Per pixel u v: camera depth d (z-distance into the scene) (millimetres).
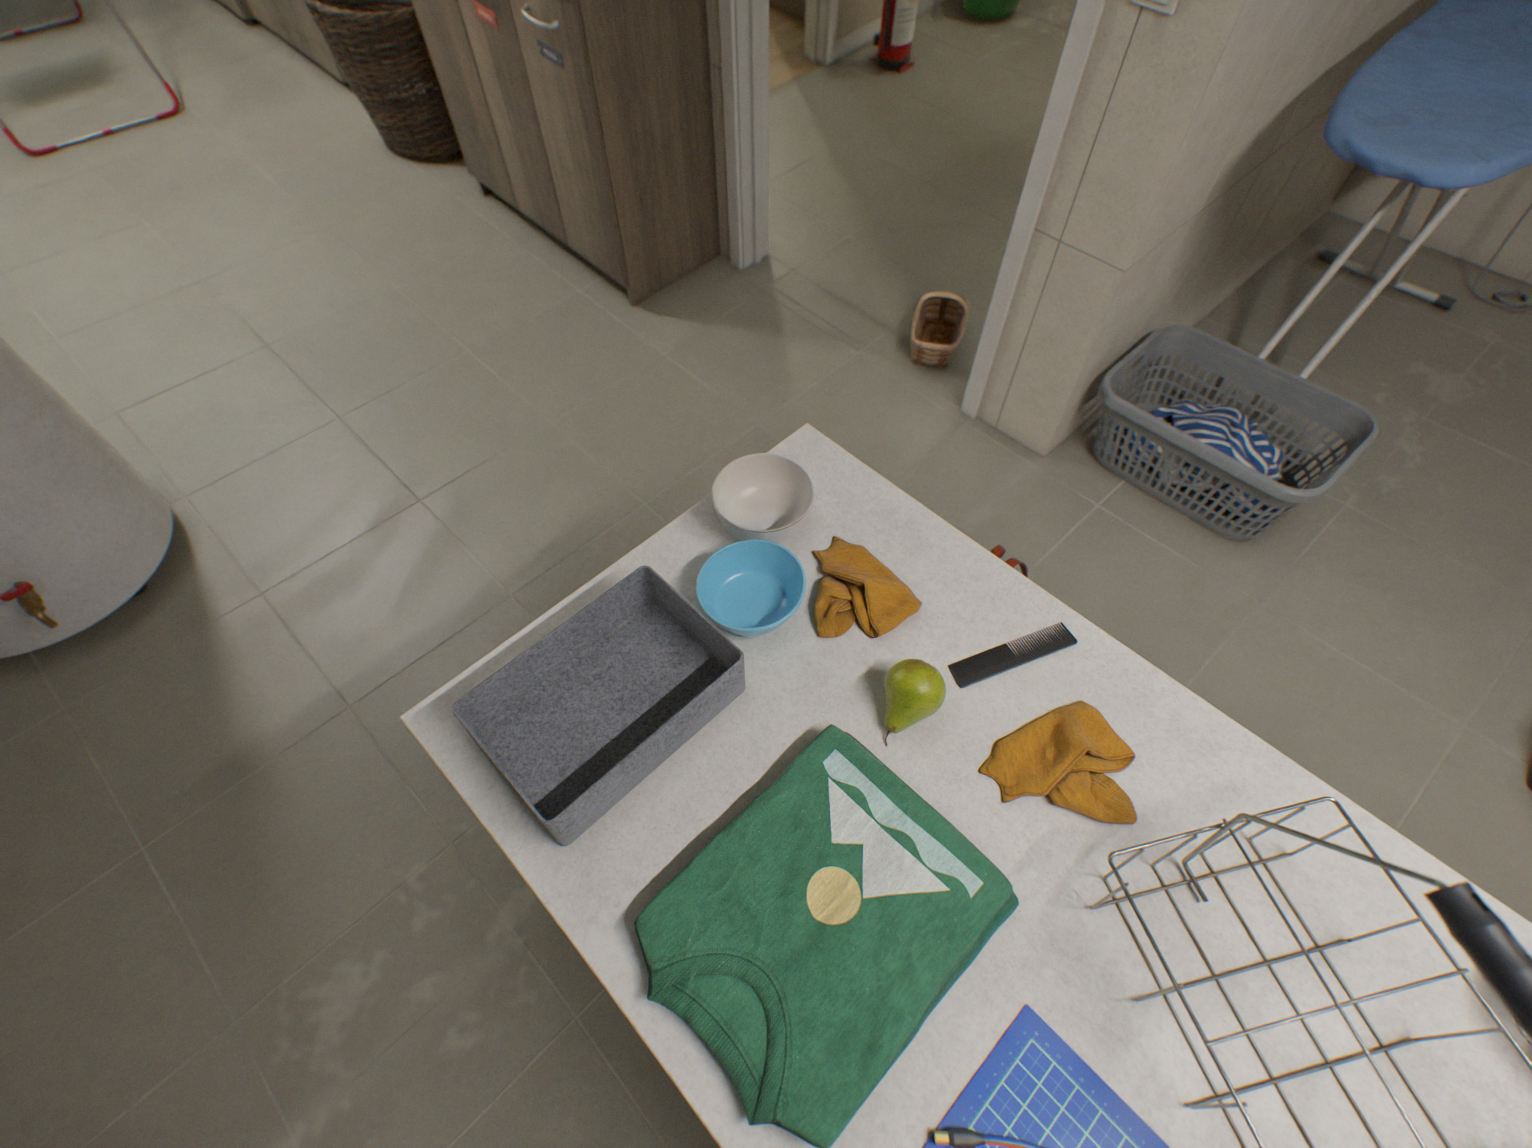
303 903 1685
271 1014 1577
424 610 2076
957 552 1168
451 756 1004
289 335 2680
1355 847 933
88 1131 1490
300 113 3449
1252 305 2689
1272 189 2282
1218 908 897
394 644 2021
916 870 887
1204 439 2091
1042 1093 803
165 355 2624
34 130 3353
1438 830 1741
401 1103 1493
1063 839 937
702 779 981
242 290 2807
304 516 2255
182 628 2058
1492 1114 800
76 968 1634
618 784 929
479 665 1075
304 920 1667
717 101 2479
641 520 2233
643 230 2592
